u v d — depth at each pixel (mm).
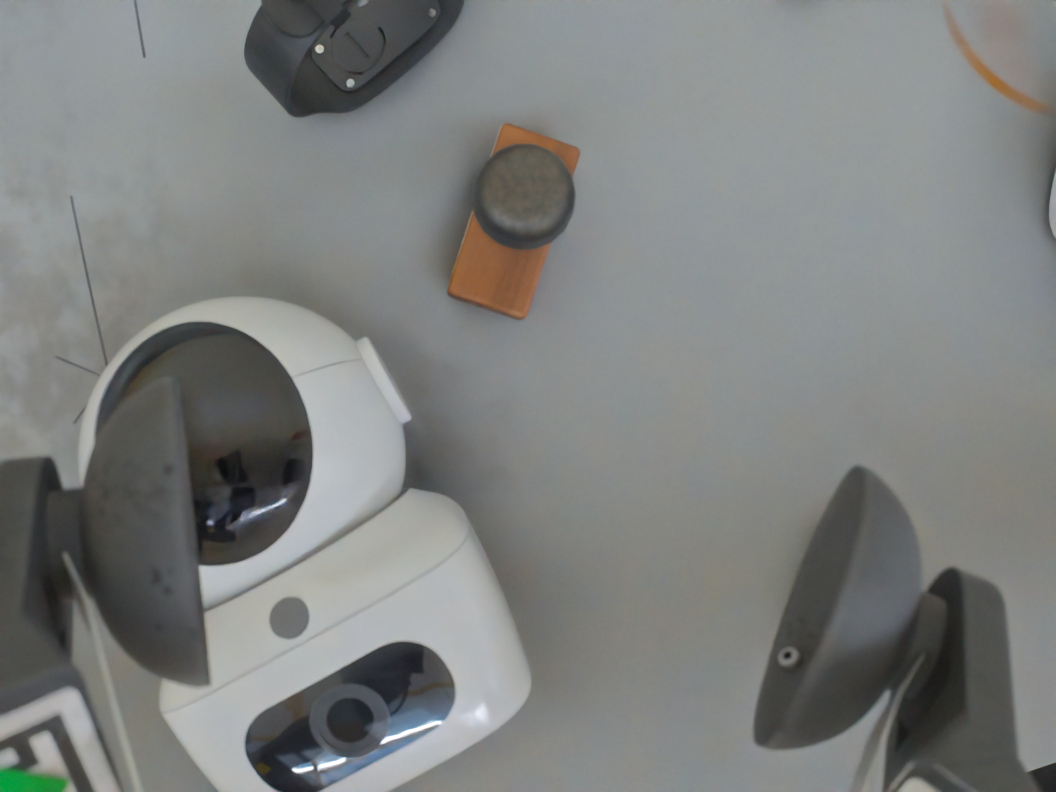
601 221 265
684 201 266
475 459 267
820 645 88
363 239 260
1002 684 84
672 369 270
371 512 201
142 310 257
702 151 266
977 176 273
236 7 253
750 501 274
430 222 261
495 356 265
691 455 272
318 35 199
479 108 260
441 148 260
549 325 266
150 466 86
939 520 280
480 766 274
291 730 178
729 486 273
